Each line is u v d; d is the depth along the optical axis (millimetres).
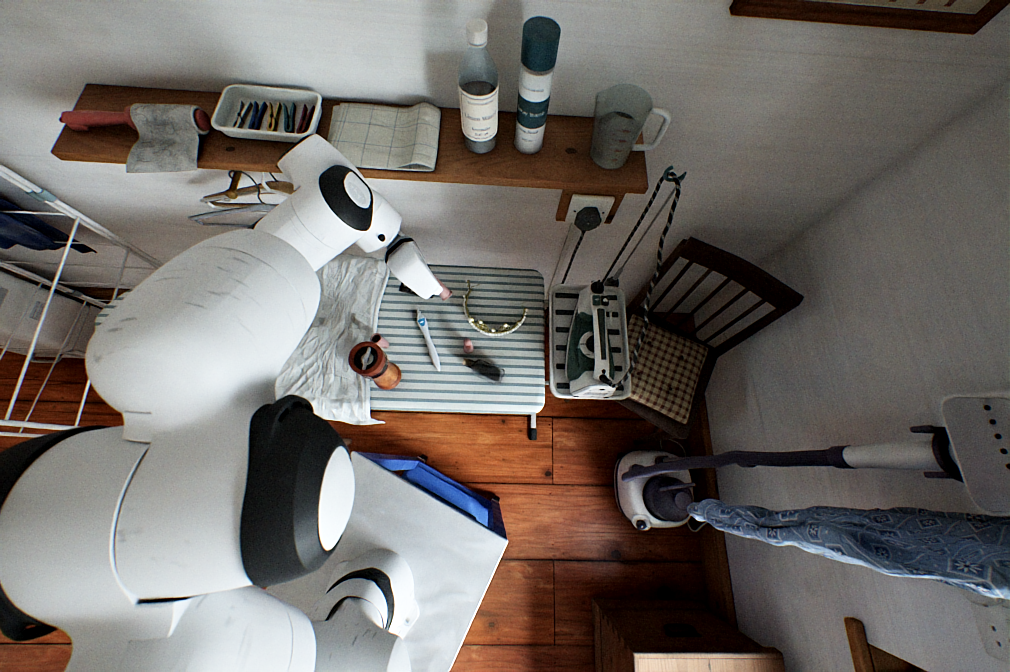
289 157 528
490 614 1490
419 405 894
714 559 1500
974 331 732
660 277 1252
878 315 917
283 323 299
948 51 653
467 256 1338
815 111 767
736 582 1397
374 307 962
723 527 719
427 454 1668
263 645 273
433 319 964
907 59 667
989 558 386
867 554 434
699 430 1647
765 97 741
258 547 225
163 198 1075
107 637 225
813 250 1114
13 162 956
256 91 731
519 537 1583
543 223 1145
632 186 738
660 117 789
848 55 663
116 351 224
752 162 898
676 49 660
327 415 884
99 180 1011
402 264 627
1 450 1580
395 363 922
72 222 1198
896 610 851
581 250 1283
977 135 740
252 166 709
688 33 635
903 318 861
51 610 221
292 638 316
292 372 899
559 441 1717
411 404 893
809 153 869
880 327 911
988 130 723
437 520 797
